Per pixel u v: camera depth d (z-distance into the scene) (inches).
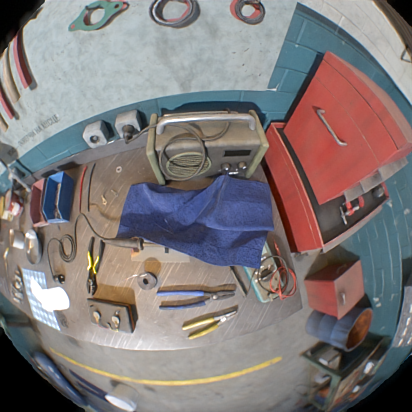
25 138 8.71
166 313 14.27
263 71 13.95
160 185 19.49
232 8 6.87
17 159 9.68
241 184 20.75
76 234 15.98
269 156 25.10
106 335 11.25
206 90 15.32
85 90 9.83
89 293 13.21
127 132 15.52
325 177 16.14
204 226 18.32
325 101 12.86
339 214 18.80
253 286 15.60
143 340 12.18
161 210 18.52
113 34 6.36
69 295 12.24
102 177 19.57
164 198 17.78
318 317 38.09
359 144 10.46
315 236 17.11
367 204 20.28
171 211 18.22
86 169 19.72
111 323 11.28
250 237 18.08
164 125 13.83
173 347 12.39
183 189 20.23
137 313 13.68
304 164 19.42
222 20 8.02
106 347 29.51
